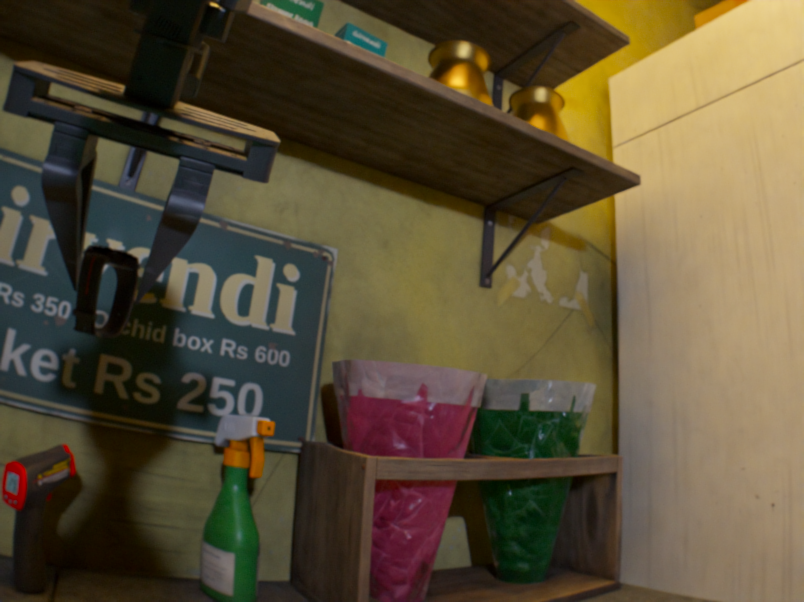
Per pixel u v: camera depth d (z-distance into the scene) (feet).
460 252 3.157
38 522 1.191
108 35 1.872
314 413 2.293
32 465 1.237
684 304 3.277
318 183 2.717
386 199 2.950
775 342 2.734
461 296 3.067
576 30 3.331
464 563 2.516
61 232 0.772
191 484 1.879
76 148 0.753
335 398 2.422
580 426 2.403
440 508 1.929
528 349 3.249
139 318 1.938
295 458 2.203
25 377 1.562
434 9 3.194
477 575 2.248
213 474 1.953
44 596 1.105
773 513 2.394
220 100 2.330
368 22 3.227
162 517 1.752
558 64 3.654
